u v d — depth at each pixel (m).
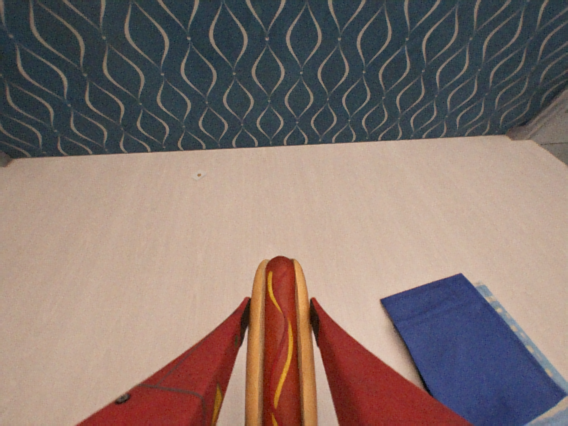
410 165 0.492
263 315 0.153
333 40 0.355
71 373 0.248
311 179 0.453
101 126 0.424
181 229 0.368
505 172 0.488
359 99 0.445
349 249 0.356
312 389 0.131
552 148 0.807
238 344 0.126
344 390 0.079
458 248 0.365
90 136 0.438
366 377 0.080
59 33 0.308
